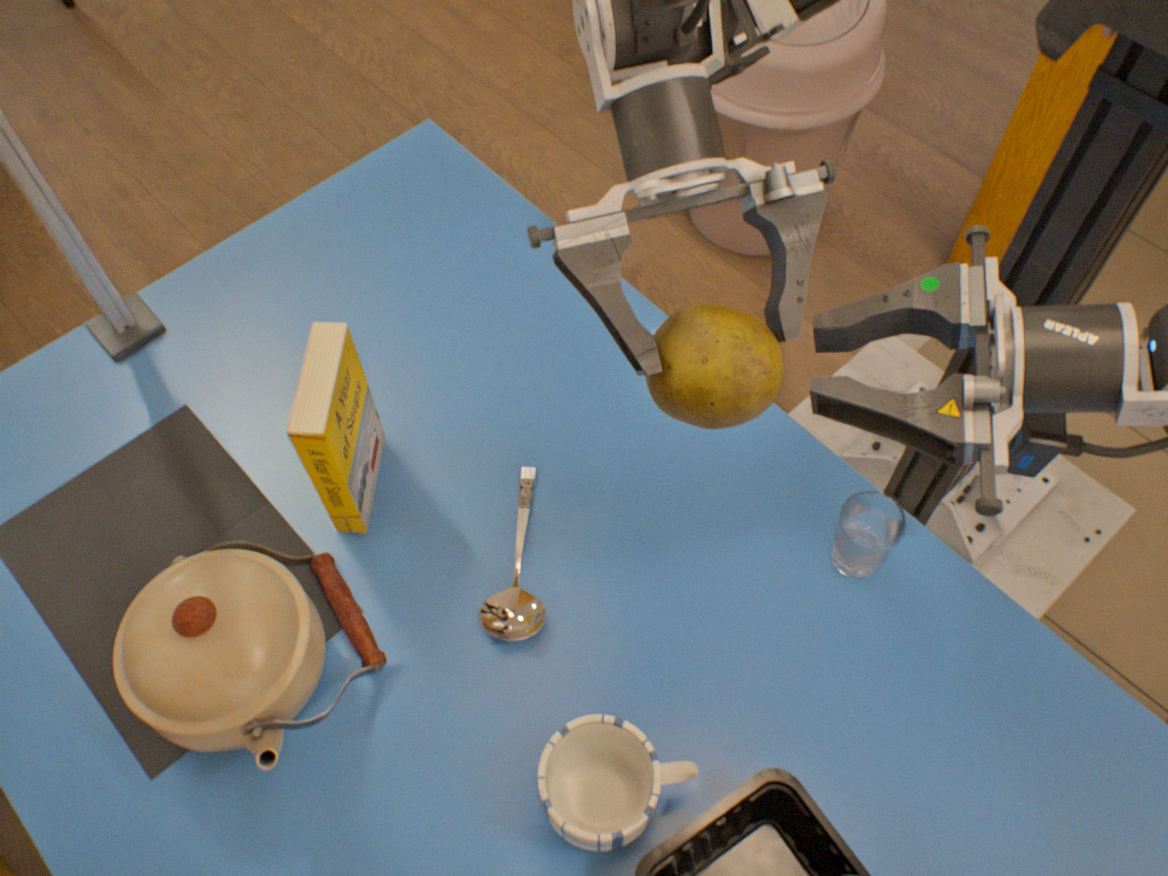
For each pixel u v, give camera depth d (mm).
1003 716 827
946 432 516
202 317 1058
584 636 869
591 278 554
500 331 1041
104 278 977
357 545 918
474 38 2373
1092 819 785
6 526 935
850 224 2050
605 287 556
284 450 972
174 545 922
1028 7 2387
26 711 846
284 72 2324
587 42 562
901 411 529
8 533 931
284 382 1013
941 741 818
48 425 992
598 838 710
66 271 2026
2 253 2054
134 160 2185
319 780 811
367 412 906
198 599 744
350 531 922
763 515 925
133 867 781
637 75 566
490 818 794
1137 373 499
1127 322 504
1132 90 667
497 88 2283
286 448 973
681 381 560
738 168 571
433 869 775
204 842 789
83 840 792
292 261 1095
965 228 1885
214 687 735
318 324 830
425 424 984
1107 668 1567
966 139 2168
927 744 816
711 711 833
